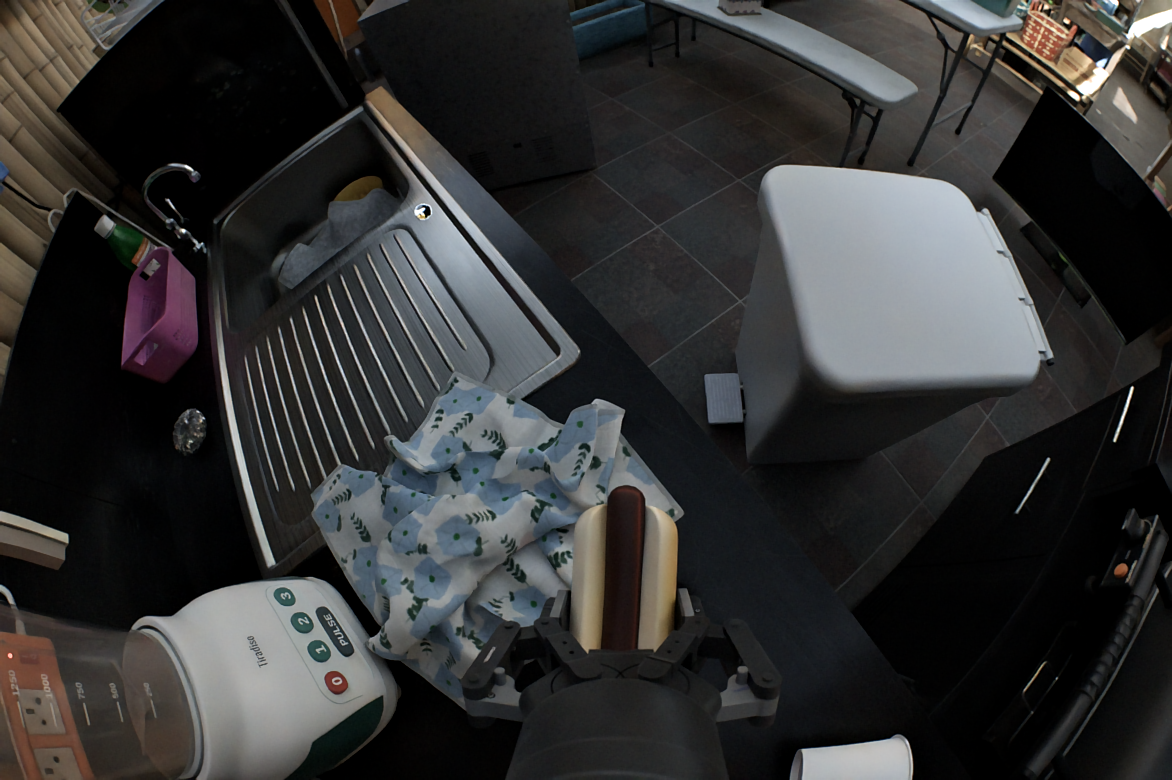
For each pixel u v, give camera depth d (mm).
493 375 435
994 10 779
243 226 697
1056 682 299
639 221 1449
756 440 989
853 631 304
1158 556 192
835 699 285
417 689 330
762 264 801
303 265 755
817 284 566
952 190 606
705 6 1311
